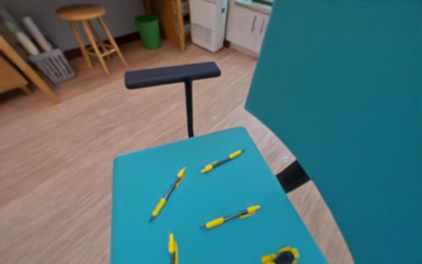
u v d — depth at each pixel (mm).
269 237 334
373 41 179
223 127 1086
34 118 1036
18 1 1121
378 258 204
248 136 504
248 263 305
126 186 382
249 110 422
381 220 201
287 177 452
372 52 183
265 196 387
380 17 169
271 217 359
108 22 1574
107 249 639
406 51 159
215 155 451
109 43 1668
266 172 428
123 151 923
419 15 146
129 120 1074
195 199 373
